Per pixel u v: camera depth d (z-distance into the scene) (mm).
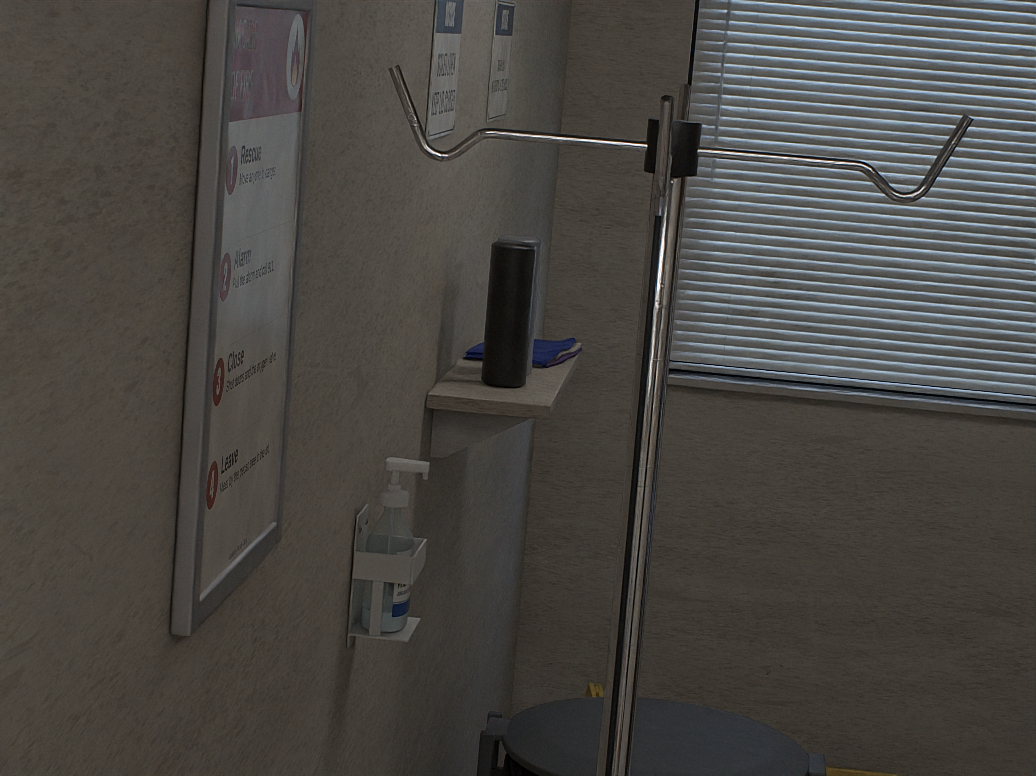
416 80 2481
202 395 1528
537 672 4752
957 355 4575
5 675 1193
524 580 4724
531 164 3987
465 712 3769
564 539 4701
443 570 3228
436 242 2789
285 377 1815
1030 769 4672
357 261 2203
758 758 3358
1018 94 4482
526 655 4749
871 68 4507
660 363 1165
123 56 1302
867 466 4610
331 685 2304
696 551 4675
